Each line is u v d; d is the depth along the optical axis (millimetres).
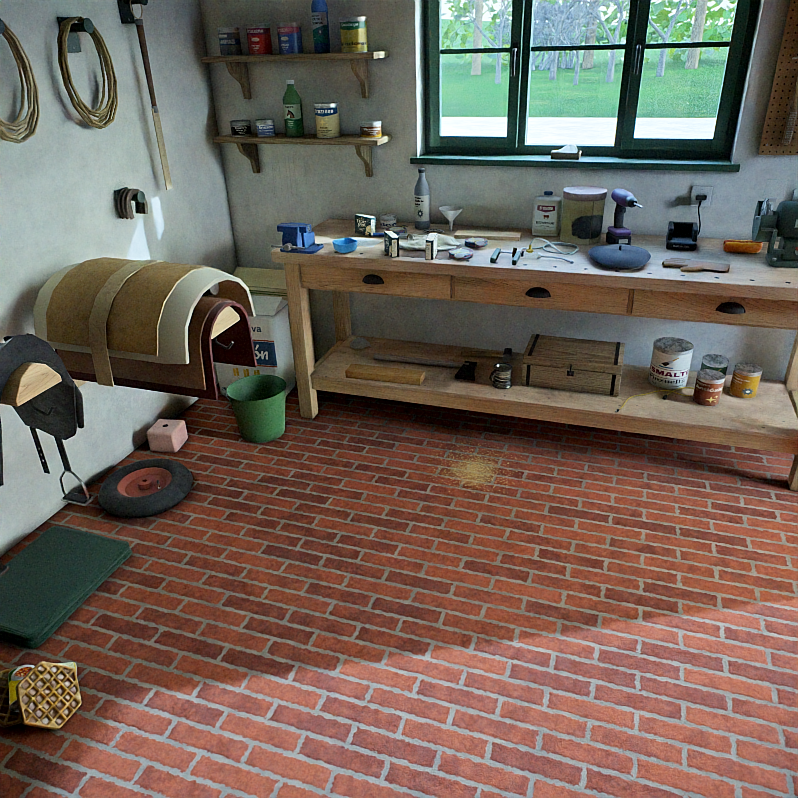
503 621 2248
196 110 3390
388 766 1812
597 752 1830
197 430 3420
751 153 2849
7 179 2429
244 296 2701
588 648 2139
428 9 3114
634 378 3242
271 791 1761
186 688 2051
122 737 1912
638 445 3175
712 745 1838
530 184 3194
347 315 3750
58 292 2476
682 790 1732
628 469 3004
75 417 2222
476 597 2347
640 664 2079
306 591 2397
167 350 2353
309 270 3112
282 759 1839
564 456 3111
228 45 3209
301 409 3485
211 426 3452
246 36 3309
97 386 2984
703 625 2207
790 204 2576
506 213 3292
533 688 2014
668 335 3307
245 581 2451
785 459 3036
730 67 2814
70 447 2879
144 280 2431
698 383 2970
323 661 2125
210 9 3306
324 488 2945
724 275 2581
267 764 1827
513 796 1731
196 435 3377
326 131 3236
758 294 2487
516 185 3217
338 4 3107
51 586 2377
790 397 3116
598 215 2964
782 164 2831
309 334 3323
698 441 3190
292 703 1994
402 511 2786
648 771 1779
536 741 1863
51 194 2619
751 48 2768
